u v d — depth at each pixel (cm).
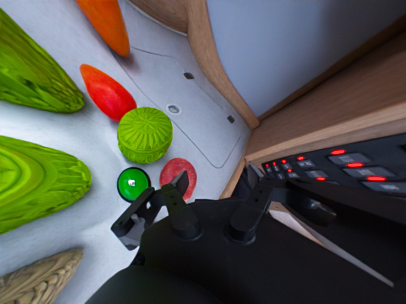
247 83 42.5
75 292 13.1
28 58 13.1
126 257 14.9
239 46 39.6
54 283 10.1
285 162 25.7
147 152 15.5
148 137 14.7
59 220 13.1
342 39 33.6
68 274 10.7
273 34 36.0
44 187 10.0
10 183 9.0
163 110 25.7
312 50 34.9
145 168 20.7
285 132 24.3
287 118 30.0
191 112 30.2
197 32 38.5
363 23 32.7
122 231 5.1
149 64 27.3
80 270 13.2
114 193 16.6
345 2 32.5
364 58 32.4
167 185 9.5
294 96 38.6
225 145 33.6
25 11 18.3
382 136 19.0
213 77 41.8
